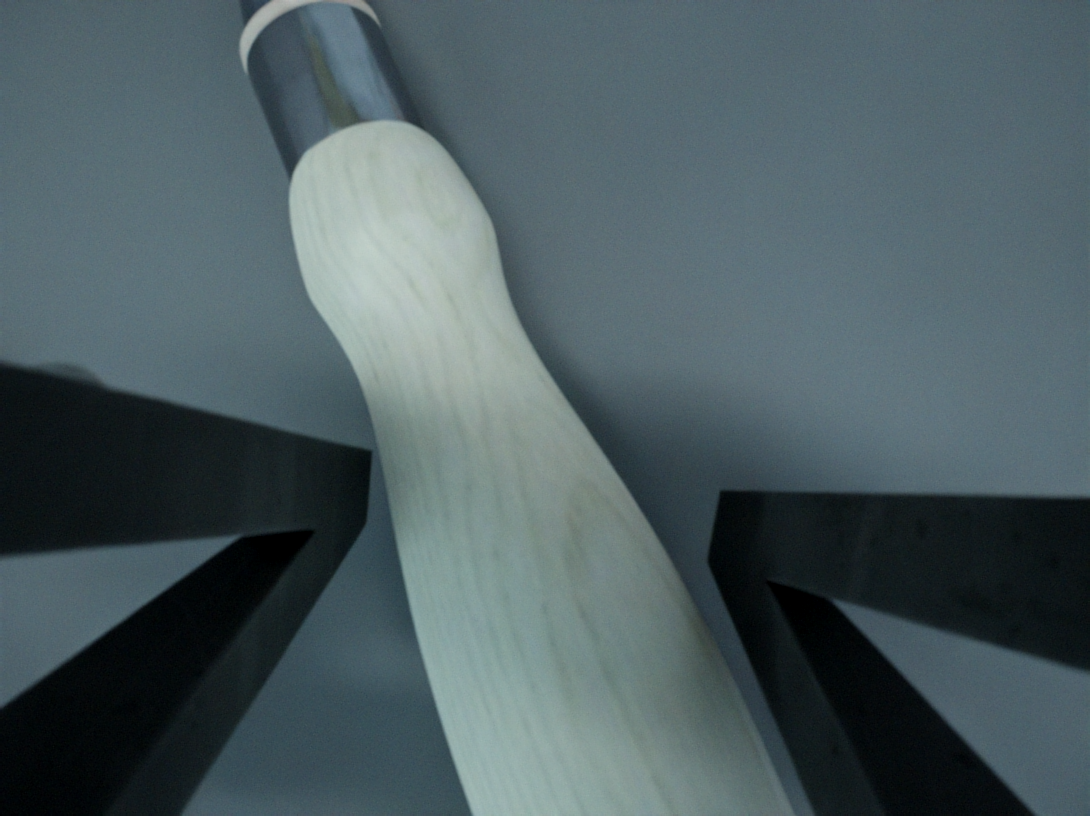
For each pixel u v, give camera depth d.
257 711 0.102
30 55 0.116
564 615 0.076
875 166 0.122
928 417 0.115
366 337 0.090
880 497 0.064
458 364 0.087
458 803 0.102
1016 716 0.108
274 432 0.069
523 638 0.076
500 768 0.076
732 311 0.116
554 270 0.115
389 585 0.106
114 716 0.059
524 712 0.075
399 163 0.092
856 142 0.122
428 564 0.083
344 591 0.105
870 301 0.118
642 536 0.085
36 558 0.103
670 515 0.110
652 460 0.111
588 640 0.076
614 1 0.124
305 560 0.082
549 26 0.122
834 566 0.070
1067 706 0.109
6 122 0.113
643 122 0.121
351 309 0.091
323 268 0.091
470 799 0.082
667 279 0.116
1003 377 0.117
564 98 0.120
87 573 0.103
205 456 0.058
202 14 0.119
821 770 0.069
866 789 0.062
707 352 0.115
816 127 0.122
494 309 0.092
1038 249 0.121
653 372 0.114
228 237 0.113
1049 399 0.117
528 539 0.079
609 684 0.075
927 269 0.119
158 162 0.114
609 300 0.115
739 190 0.120
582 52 0.122
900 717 0.069
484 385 0.086
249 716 0.102
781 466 0.112
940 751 0.066
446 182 0.094
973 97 0.125
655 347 0.114
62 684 0.062
